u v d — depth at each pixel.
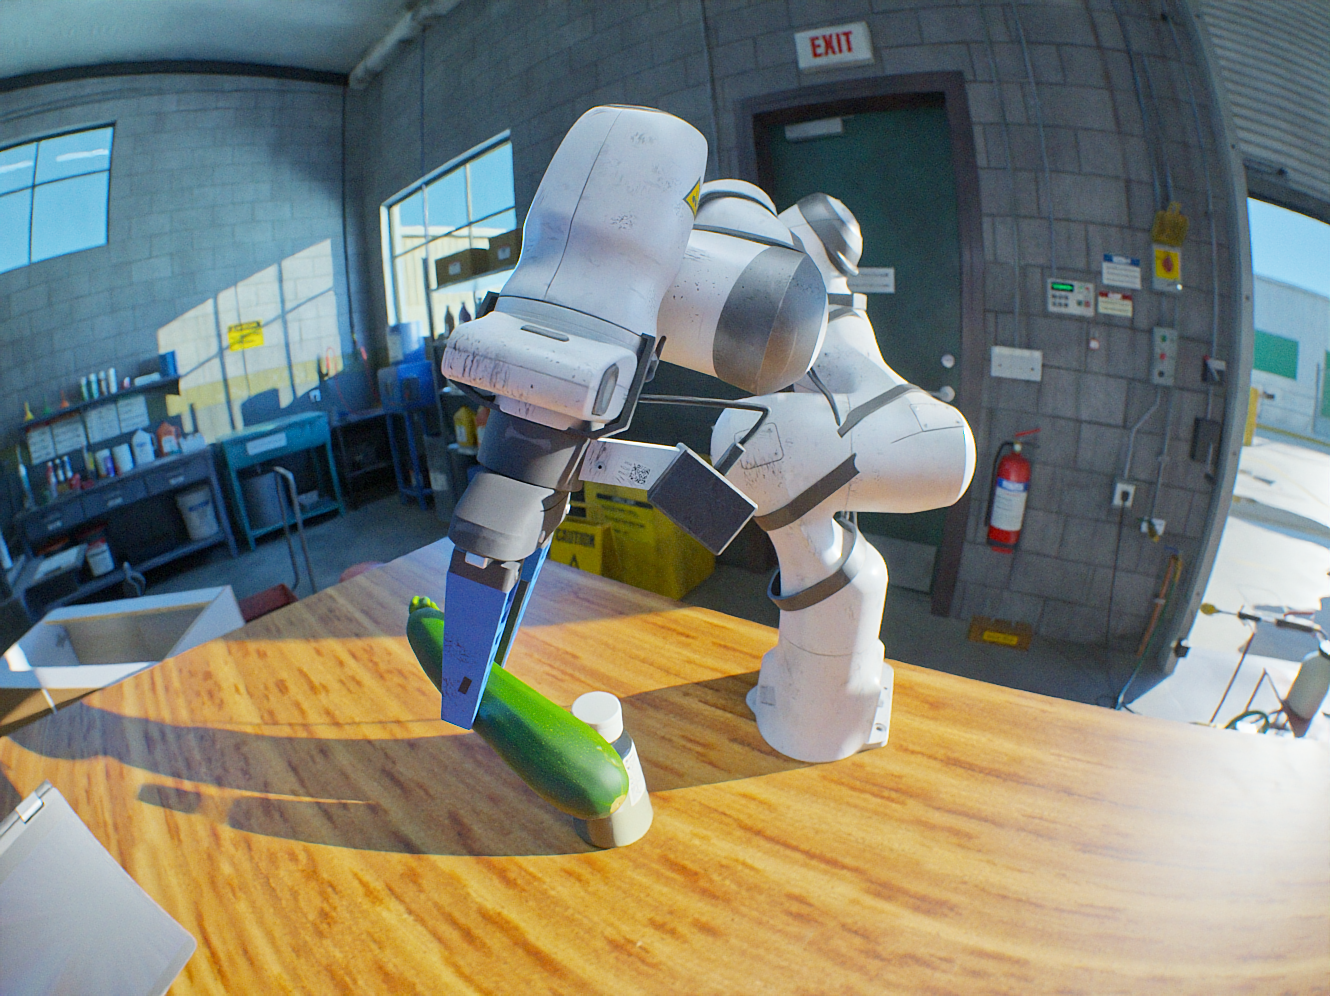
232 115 2.843
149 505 3.106
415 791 0.492
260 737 0.543
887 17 1.413
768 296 0.277
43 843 0.154
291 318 3.938
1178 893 0.198
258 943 0.271
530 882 0.389
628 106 0.217
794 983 0.276
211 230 3.089
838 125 1.844
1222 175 0.790
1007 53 1.191
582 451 0.263
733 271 0.284
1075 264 1.387
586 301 0.224
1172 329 1.188
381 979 0.273
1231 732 0.324
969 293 1.699
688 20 1.927
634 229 0.221
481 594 0.236
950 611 2.137
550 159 2.745
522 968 0.303
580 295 0.224
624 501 2.532
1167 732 0.384
